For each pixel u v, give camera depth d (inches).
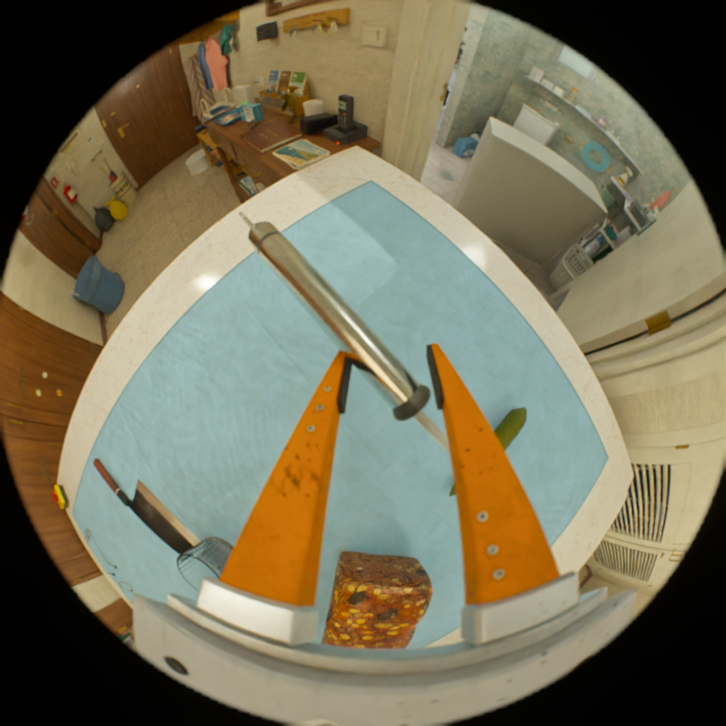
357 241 16.24
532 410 14.59
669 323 9.44
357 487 13.20
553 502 13.27
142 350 13.90
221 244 15.84
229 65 17.36
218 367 14.06
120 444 12.21
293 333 14.74
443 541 12.64
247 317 14.78
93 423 12.12
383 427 13.96
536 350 15.46
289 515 2.03
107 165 30.20
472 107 47.39
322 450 2.67
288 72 16.68
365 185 17.50
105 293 40.59
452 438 2.76
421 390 3.78
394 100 15.18
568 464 13.90
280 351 14.48
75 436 11.34
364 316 15.17
